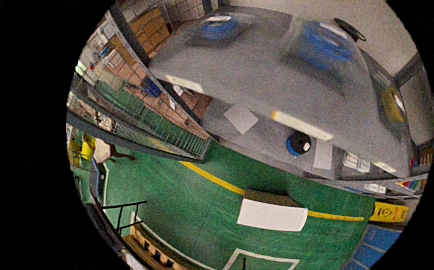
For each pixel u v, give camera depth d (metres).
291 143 0.560
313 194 1.019
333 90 0.191
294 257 0.755
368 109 0.182
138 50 0.178
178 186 1.028
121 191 0.903
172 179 1.048
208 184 1.054
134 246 0.443
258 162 1.133
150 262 0.395
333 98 0.185
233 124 0.657
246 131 0.646
